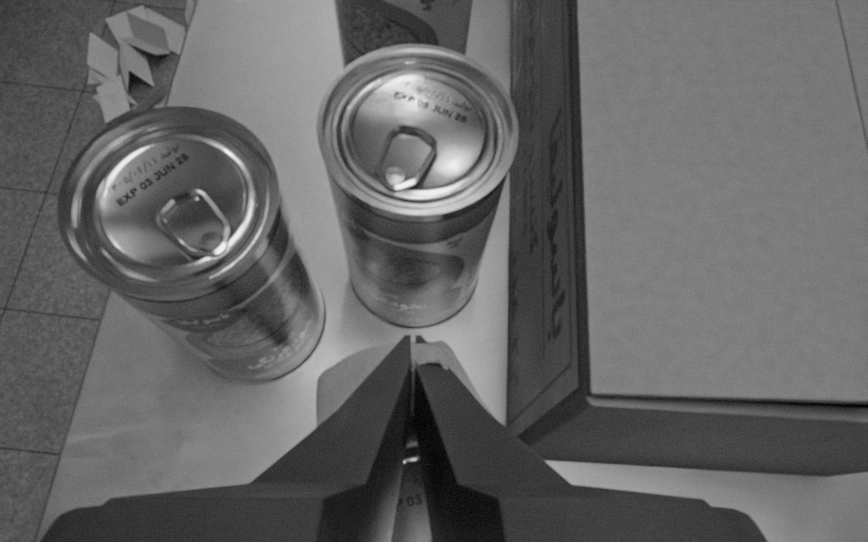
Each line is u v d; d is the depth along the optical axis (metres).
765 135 0.159
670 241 0.152
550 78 0.214
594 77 0.171
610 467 0.266
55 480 0.253
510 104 0.191
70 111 1.312
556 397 0.175
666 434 0.181
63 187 0.174
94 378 0.268
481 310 0.288
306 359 0.272
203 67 0.325
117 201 0.177
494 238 0.300
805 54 0.166
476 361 0.279
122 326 0.276
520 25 0.300
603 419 0.163
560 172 0.188
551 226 0.197
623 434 0.185
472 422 0.089
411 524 0.152
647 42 0.173
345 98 0.193
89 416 0.263
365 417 0.090
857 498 0.267
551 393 0.182
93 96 1.327
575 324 0.159
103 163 0.181
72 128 1.299
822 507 0.265
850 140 0.156
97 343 0.273
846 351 0.139
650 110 0.165
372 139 0.189
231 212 0.178
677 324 0.145
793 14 0.171
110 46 1.352
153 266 0.171
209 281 0.167
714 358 0.141
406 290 0.236
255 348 0.225
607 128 0.165
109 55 1.343
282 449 0.262
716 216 0.153
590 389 0.143
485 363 0.279
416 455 0.158
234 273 0.169
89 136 1.294
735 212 0.153
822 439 0.176
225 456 0.260
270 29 0.336
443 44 0.260
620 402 0.146
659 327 0.145
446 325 0.284
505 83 0.331
